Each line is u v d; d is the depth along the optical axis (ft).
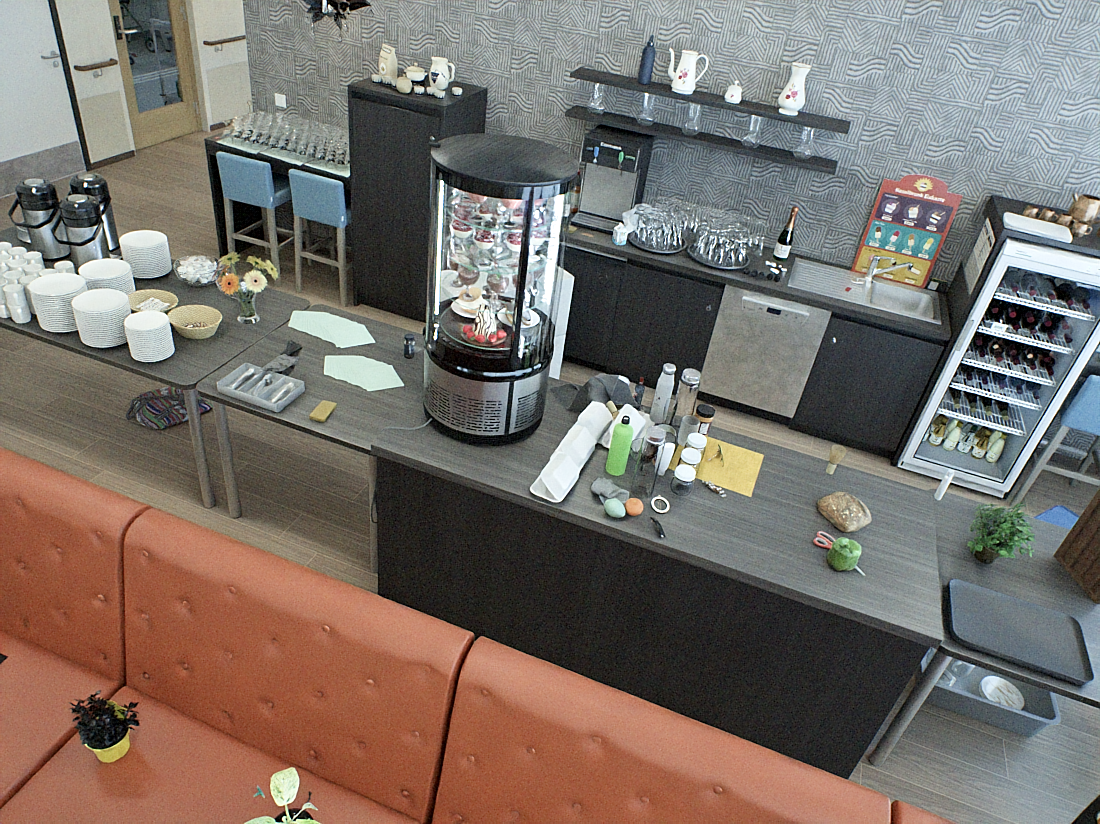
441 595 10.526
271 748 7.602
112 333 11.068
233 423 14.039
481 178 7.693
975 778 9.904
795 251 15.761
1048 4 12.373
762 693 9.290
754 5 13.825
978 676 11.225
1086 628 8.847
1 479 7.782
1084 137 13.086
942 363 13.883
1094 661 8.458
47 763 7.298
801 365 14.849
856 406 14.881
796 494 9.551
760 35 14.029
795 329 14.529
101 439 13.288
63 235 13.040
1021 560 9.672
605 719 6.322
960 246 14.621
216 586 7.183
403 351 12.021
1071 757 10.315
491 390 9.116
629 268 15.106
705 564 8.501
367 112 15.418
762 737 9.682
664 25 14.507
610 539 8.903
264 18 17.324
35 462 7.976
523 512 9.179
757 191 15.429
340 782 7.437
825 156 14.663
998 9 12.629
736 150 14.550
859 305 14.104
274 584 7.059
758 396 15.508
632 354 16.056
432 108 15.053
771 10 13.771
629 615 9.424
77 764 7.314
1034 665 8.189
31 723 7.584
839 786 6.035
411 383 11.334
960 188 14.131
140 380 14.776
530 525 9.247
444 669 6.631
